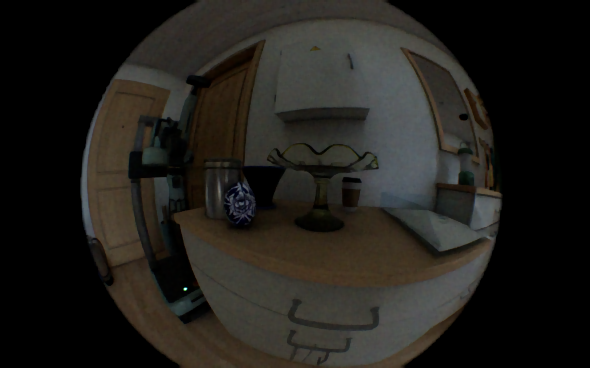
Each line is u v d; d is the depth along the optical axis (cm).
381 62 33.9
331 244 18.6
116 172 40.9
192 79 52.0
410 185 38.8
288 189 57.4
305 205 47.0
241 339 29.4
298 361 19.4
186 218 24.0
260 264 15.4
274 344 20.6
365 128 43.9
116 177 41.2
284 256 15.4
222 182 26.6
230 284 20.7
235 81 79.3
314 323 10.6
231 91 80.9
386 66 33.5
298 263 13.9
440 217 20.2
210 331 33.4
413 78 28.5
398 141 39.2
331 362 13.9
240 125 62.9
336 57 34.1
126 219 53.2
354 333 12.0
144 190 80.2
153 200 93.1
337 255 15.4
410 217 25.4
